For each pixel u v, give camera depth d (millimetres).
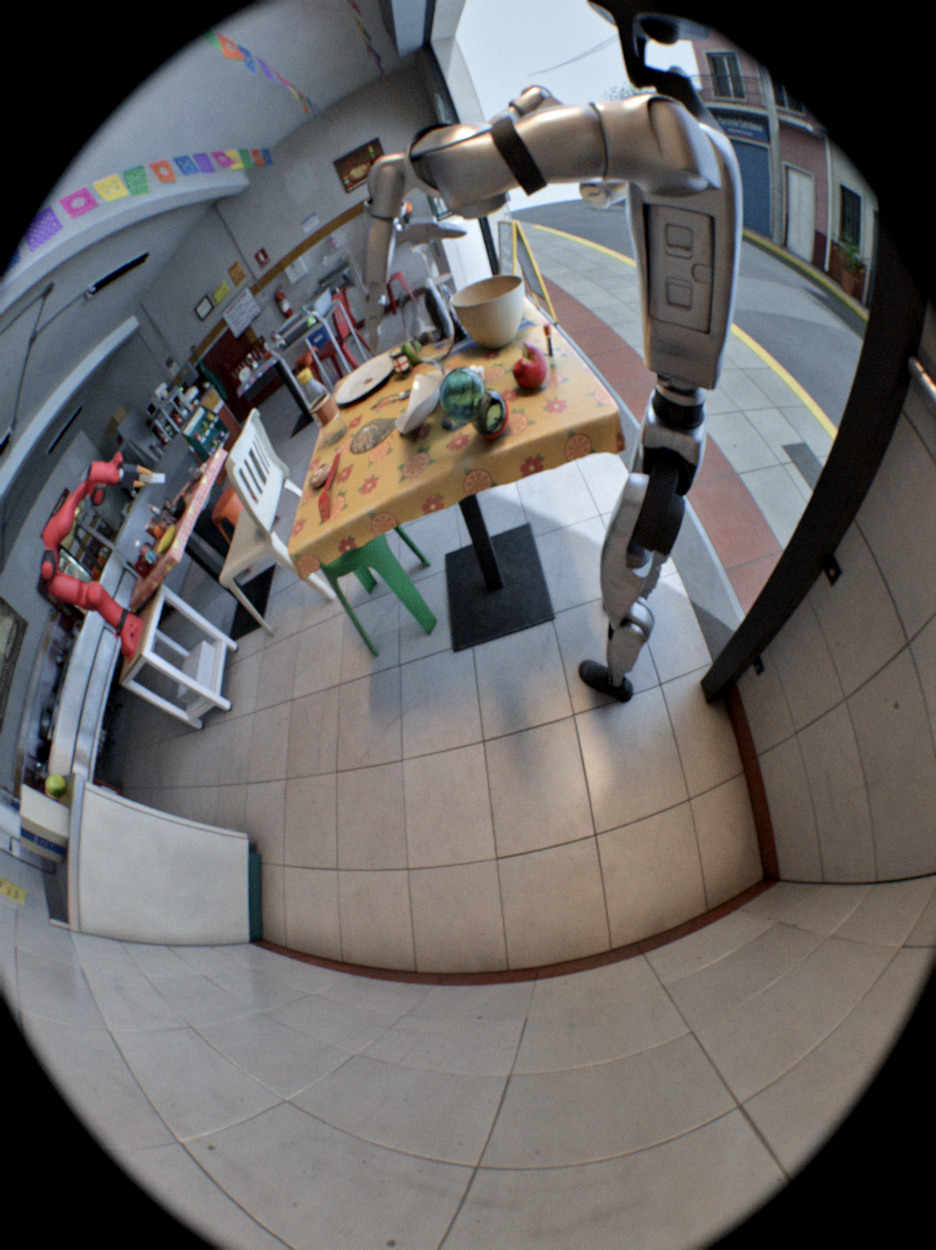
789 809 500
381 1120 221
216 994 447
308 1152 132
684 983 387
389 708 1265
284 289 3258
